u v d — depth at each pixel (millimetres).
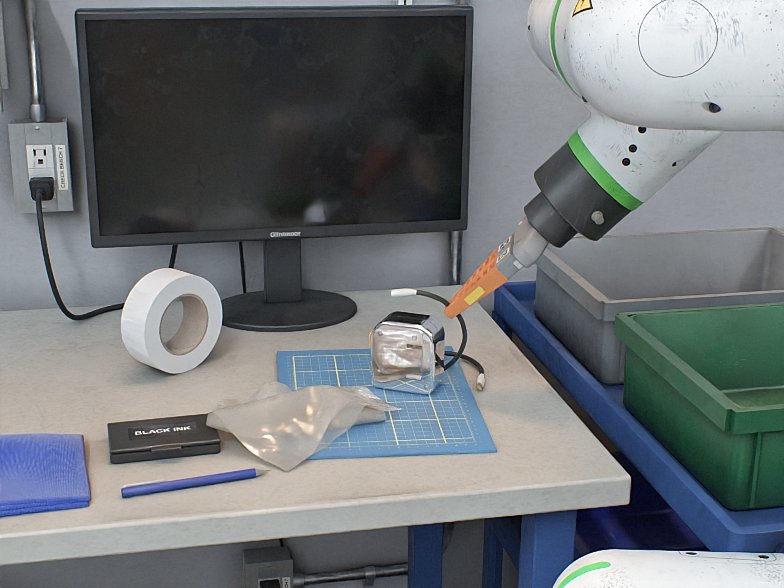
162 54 1469
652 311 1373
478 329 1576
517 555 1692
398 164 1574
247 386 1386
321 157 1550
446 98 1560
